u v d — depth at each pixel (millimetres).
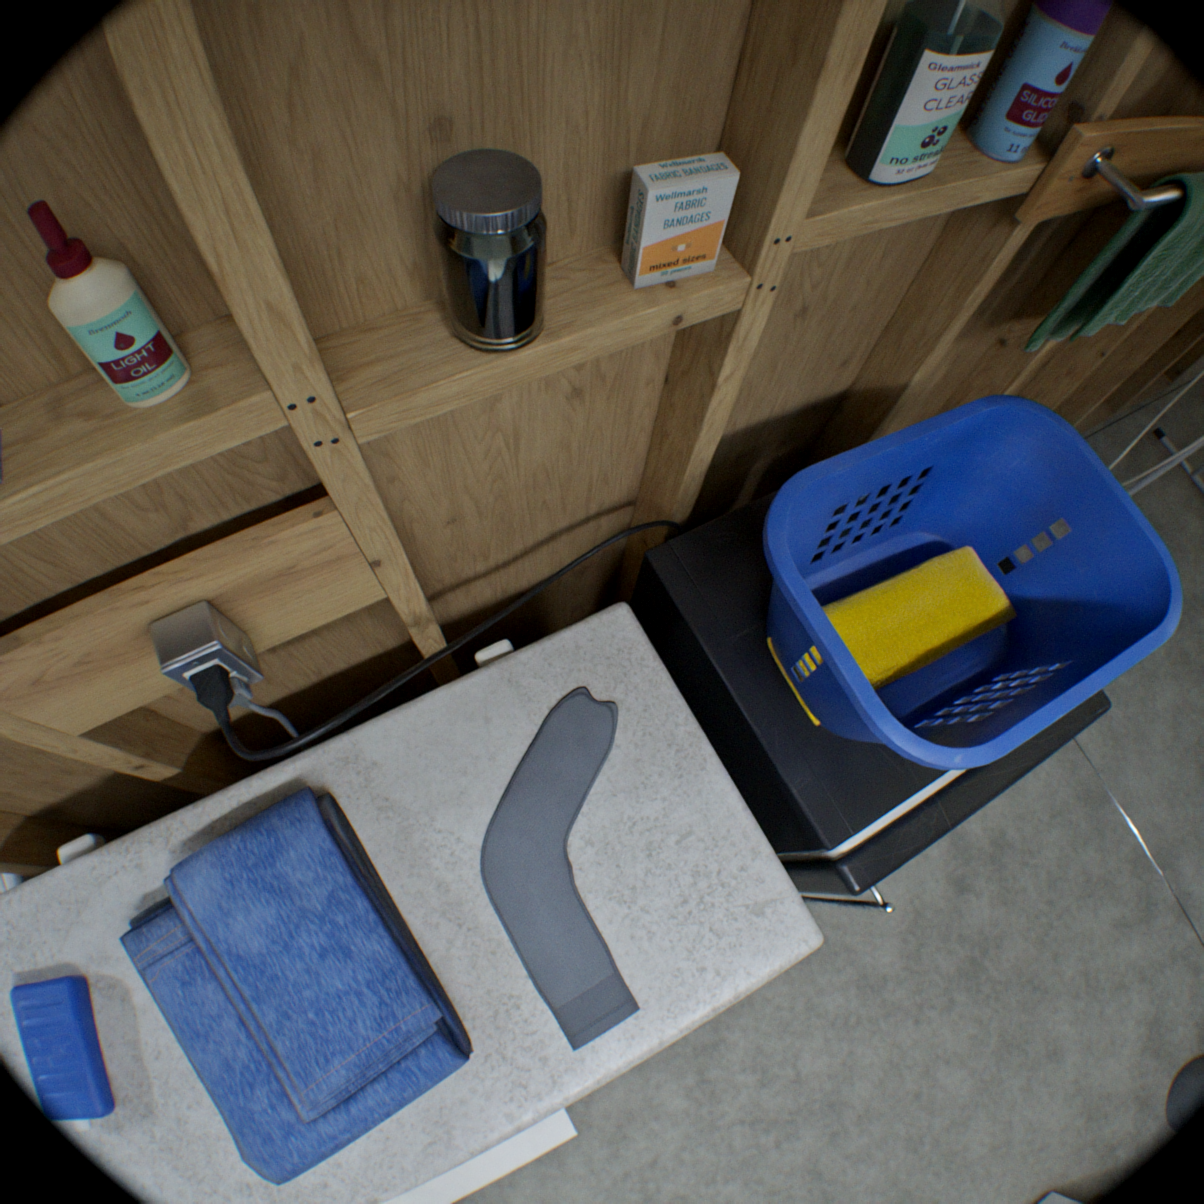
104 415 415
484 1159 650
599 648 867
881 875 794
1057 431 786
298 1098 575
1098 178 674
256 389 433
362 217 448
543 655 856
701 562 930
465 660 1353
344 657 1055
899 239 801
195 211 305
